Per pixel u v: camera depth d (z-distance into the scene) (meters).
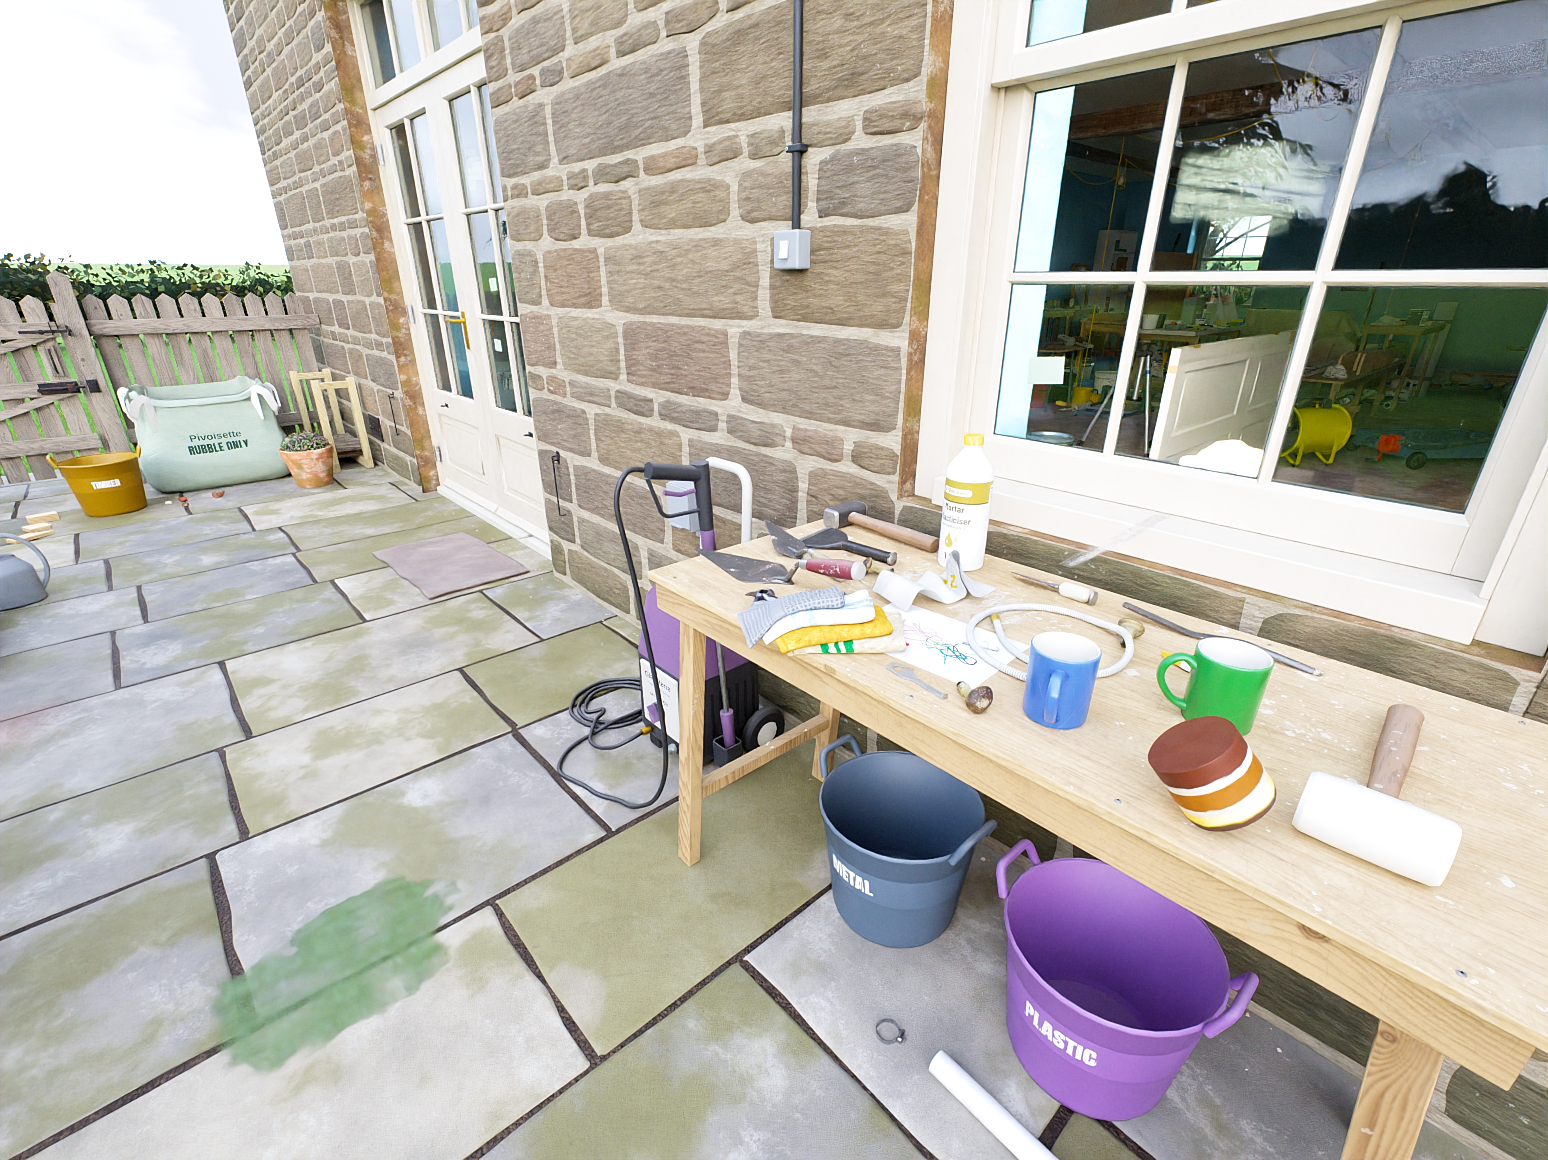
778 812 1.793
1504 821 0.712
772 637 1.039
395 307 4.051
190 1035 1.265
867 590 1.239
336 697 2.285
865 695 0.974
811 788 1.878
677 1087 1.184
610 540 2.708
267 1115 1.145
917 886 1.325
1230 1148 1.101
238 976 1.378
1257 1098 1.168
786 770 1.946
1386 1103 0.641
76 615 2.839
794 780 1.907
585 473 2.714
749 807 1.810
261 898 1.545
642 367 2.225
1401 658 0.999
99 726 2.137
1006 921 1.167
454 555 3.433
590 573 2.918
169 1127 1.129
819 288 1.606
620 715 2.191
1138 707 0.901
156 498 4.347
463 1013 1.303
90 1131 1.123
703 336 1.959
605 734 2.099
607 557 2.767
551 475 2.947
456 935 1.458
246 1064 1.219
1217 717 0.702
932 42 1.274
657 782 1.900
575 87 2.095
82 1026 1.281
